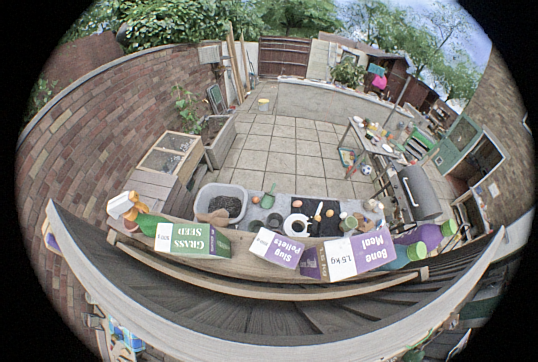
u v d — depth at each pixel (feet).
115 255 0.600
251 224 2.436
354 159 7.479
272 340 0.276
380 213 2.843
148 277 0.609
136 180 3.112
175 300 0.465
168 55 3.168
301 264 0.986
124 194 0.547
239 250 1.103
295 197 3.009
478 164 6.195
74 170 1.165
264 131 8.986
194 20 2.812
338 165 7.560
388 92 14.535
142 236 1.018
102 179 2.128
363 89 16.425
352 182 6.890
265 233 0.786
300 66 16.876
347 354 0.182
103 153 2.078
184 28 2.568
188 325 0.260
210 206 2.728
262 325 0.411
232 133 7.817
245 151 7.729
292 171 7.050
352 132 9.968
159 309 0.282
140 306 0.231
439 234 0.562
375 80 13.586
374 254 0.567
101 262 0.353
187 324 0.265
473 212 4.065
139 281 0.471
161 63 3.071
